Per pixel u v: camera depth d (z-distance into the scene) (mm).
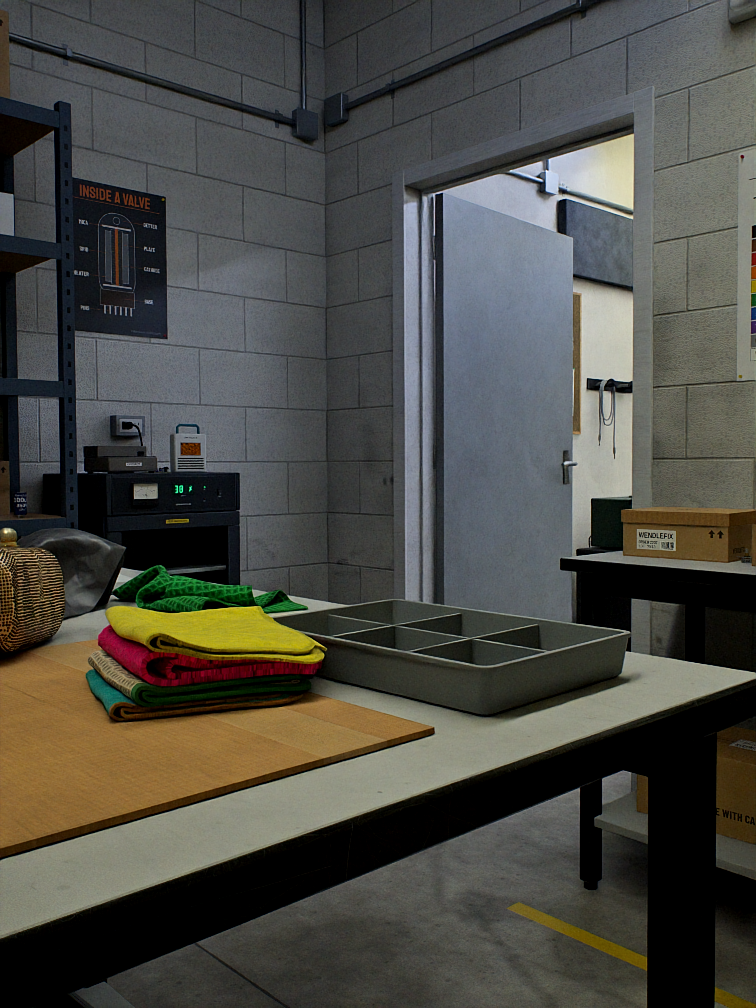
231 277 3503
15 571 771
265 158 3595
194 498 2883
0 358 2932
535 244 4026
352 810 453
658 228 2704
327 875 431
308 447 3769
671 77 2661
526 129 3028
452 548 3624
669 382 2692
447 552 3600
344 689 696
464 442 3669
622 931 2053
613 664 719
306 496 3768
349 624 830
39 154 3001
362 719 597
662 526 2208
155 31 3268
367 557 3671
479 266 3721
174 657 618
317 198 3771
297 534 3742
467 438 3683
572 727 593
